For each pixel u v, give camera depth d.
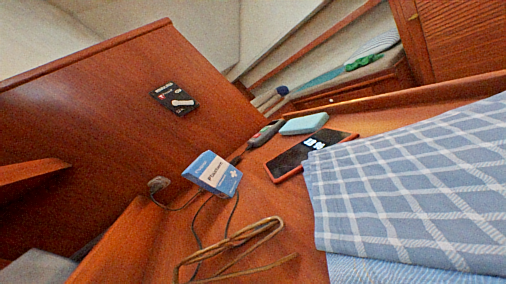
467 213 0.076
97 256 0.191
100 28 0.852
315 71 1.831
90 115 0.322
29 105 0.284
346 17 1.218
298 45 1.685
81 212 0.332
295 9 1.232
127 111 0.349
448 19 0.713
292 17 1.286
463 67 0.815
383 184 0.112
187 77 0.396
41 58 0.458
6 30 0.420
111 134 0.341
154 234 0.286
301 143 0.249
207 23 1.234
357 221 0.101
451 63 0.828
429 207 0.086
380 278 0.073
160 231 0.289
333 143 0.200
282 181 0.203
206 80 0.417
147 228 0.289
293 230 0.137
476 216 0.074
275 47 1.753
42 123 0.294
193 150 0.421
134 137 0.360
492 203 0.074
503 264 0.058
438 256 0.068
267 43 1.538
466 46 0.747
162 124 0.382
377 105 0.219
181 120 0.400
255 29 1.451
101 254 0.196
